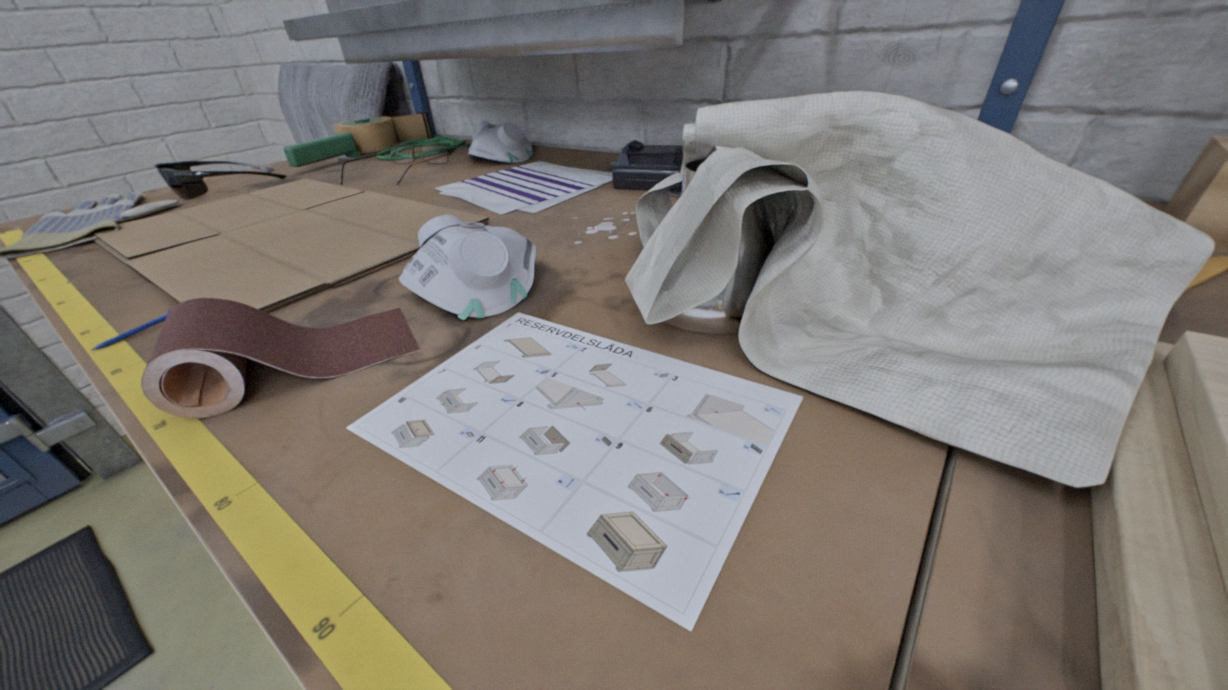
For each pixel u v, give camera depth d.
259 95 1.485
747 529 0.198
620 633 0.167
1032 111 0.483
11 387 1.287
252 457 0.253
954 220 0.274
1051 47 0.454
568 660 0.161
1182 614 0.142
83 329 0.391
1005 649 0.155
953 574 0.177
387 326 0.359
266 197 0.682
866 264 0.316
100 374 0.333
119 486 1.483
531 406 0.271
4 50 1.113
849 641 0.160
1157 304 0.266
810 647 0.160
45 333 1.310
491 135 0.769
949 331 0.288
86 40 1.203
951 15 0.484
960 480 0.211
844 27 0.540
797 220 0.287
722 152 0.281
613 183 0.616
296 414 0.281
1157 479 0.181
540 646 0.166
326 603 0.184
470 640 0.169
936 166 0.274
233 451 0.258
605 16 0.471
